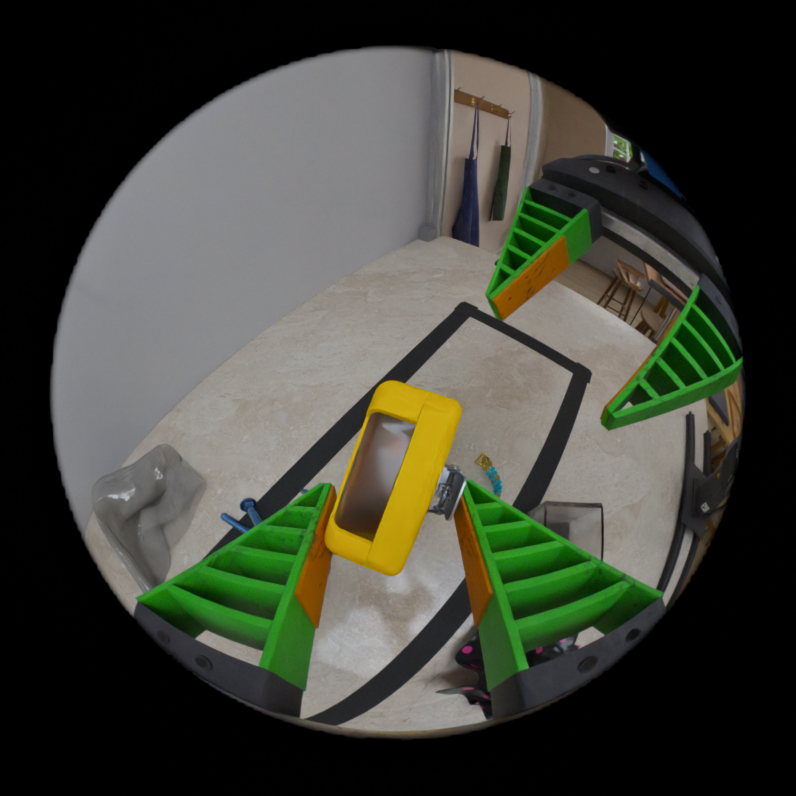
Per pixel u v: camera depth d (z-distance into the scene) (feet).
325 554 0.237
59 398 0.499
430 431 0.231
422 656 0.681
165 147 0.439
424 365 1.457
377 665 0.657
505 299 0.349
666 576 0.628
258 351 1.526
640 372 0.210
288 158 1.041
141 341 0.951
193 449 1.145
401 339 1.568
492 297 0.343
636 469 1.070
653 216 0.205
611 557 0.834
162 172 0.556
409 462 0.227
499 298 0.343
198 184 0.770
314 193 1.325
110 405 0.887
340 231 1.669
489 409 1.301
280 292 1.578
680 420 1.226
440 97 1.288
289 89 0.671
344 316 1.691
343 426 1.246
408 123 1.400
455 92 2.435
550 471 1.106
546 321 1.710
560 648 0.540
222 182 0.865
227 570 0.184
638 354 1.575
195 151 0.621
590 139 4.858
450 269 2.049
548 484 1.071
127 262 0.690
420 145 1.644
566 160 0.306
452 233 5.117
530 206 0.353
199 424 1.230
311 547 0.208
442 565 0.900
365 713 0.491
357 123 1.152
